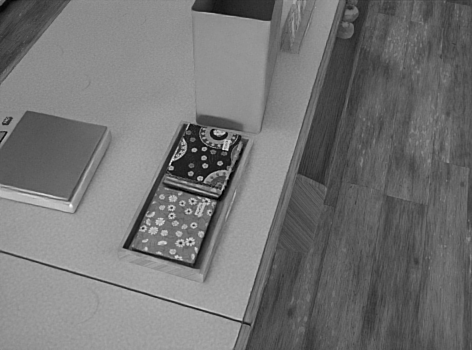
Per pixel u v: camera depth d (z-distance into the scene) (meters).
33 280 0.943
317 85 1.274
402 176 2.280
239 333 0.898
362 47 2.796
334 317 1.883
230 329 0.901
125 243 0.961
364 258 2.031
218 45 1.002
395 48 2.800
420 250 2.061
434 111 2.526
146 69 1.288
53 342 0.877
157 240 0.958
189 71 1.289
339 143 2.382
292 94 1.253
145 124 1.179
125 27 1.383
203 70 1.057
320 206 1.459
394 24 2.925
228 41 0.990
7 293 0.927
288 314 1.884
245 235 1.015
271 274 1.976
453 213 2.172
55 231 1.005
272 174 1.106
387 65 2.715
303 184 1.407
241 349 0.881
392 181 2.262
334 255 2.034
